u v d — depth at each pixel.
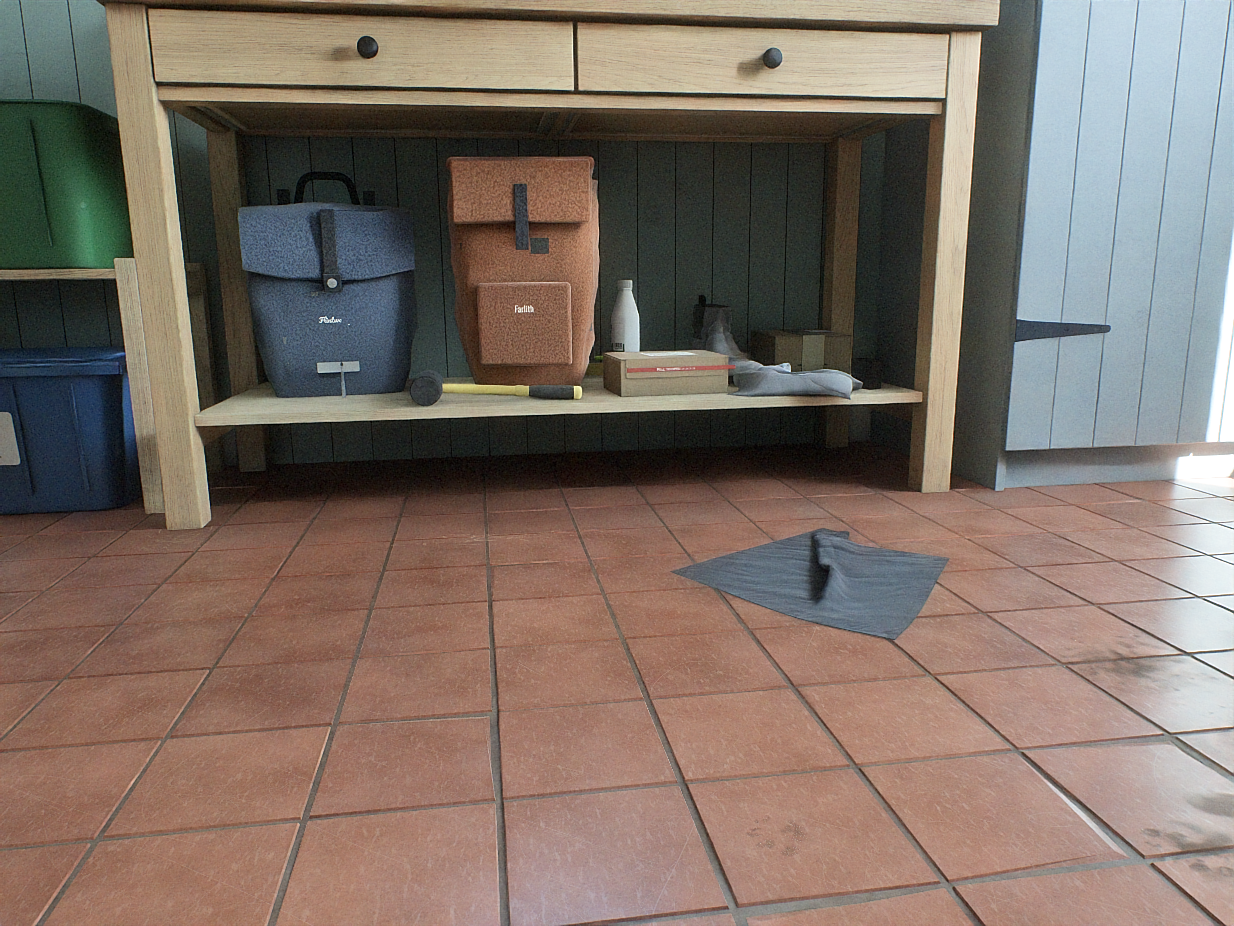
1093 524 1.510
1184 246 1.685
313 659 1.002
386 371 1.773
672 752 0.799
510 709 0.883
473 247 1.677
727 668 0.967
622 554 1.373
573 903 0.604
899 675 0.946
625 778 0.755
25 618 1.135
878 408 1.939
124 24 1.368
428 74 1.449
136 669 0.981
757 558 1.342
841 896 0.612
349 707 0.887
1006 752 0.794
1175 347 1.725
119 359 1.641
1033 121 1.590
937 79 1.578
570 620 1.108
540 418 2.164
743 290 2.177
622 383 1.687
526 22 1.455
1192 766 0.764
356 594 1.209
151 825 0.697
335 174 1.808
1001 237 1.695
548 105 1.501
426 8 1.412
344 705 0.892
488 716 0.870
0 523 1.593
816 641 1.036
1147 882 0.619
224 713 0.878
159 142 1.410
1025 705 0.876
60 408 1.610
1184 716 0.851
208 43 1.391
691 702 0.890
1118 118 1.613
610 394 1.736
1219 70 1.624
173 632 1.084
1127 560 1.322
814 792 0.732
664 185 2.096
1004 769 0.763
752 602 1.161
